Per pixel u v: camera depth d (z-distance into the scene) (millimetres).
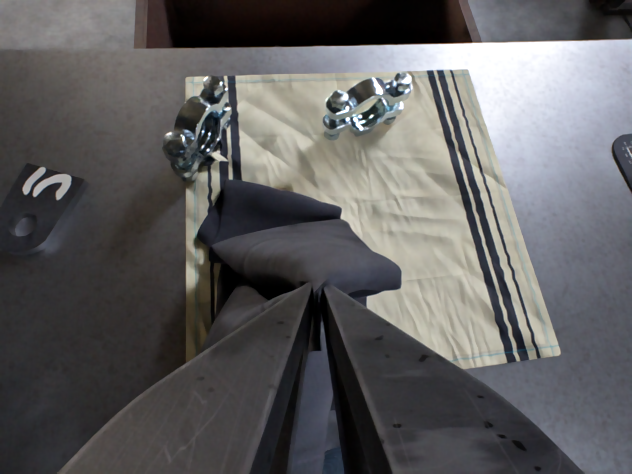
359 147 450
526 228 434
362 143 452
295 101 464
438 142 463
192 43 1282
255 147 435
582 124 497
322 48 499
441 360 61
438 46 521
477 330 386
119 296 364
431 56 513
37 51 452
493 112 489
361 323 77
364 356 64
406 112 475
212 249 352
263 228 394
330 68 488
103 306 359
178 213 399
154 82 454
